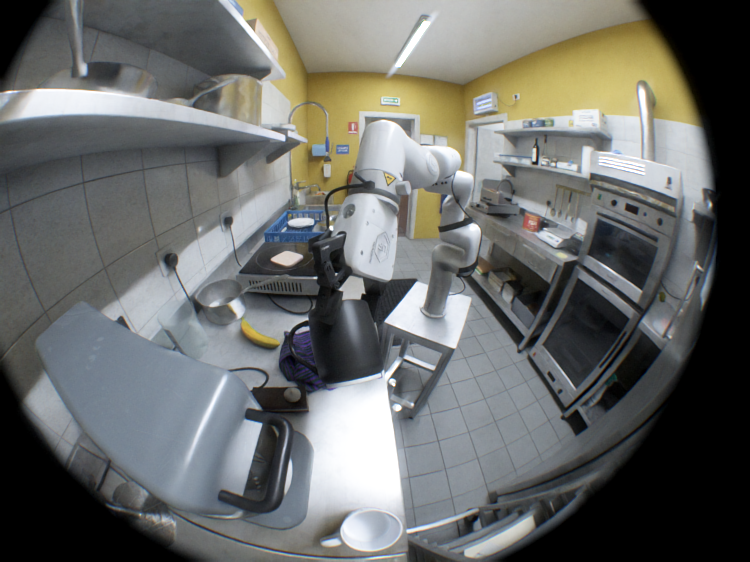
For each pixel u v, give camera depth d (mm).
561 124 1129
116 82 117
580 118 777
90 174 224
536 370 921
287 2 1040
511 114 1834
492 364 1128
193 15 237
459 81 2635
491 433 620
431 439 706
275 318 641
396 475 189
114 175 300
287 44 1572
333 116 2990
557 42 755
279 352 506
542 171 1513
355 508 125
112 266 295
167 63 374
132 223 371
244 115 541
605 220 556
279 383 409
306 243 1013
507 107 1872
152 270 438
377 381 422
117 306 289
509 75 1648
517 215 1878
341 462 226
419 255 3000
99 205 260
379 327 1675
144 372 91
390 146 287
